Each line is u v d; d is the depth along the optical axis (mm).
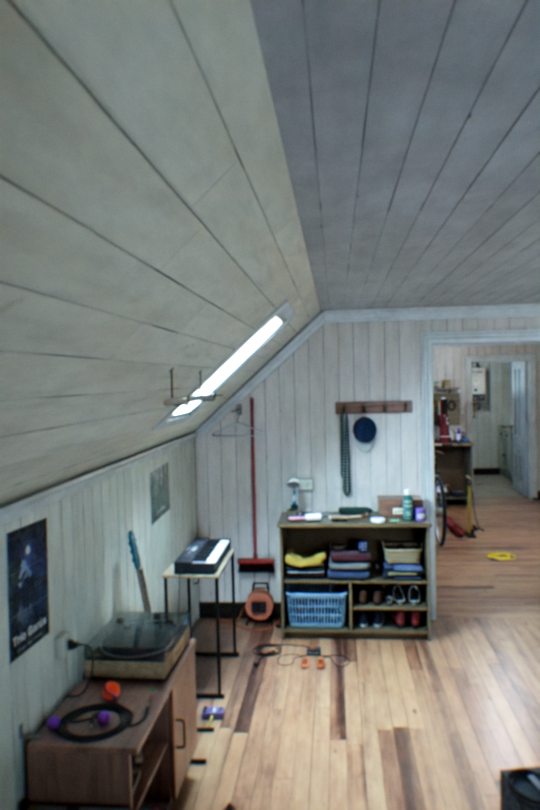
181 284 1651
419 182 1684
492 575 5903
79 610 2719
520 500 9358
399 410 4817
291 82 1097
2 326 1077
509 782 2372
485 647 4351
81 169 877
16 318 1092
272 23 914
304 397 4893
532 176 1655
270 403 4920
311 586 4891
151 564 3777
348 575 4514
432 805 2764
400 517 4612
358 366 4846
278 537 4958
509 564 6231
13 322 1096
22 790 2207
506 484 10738
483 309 4706
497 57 1031
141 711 2351
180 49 828
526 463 9540
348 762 3088
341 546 4594
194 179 1184
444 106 1211
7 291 994
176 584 4348
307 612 4746
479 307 4703
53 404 1646
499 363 11740
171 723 2609
